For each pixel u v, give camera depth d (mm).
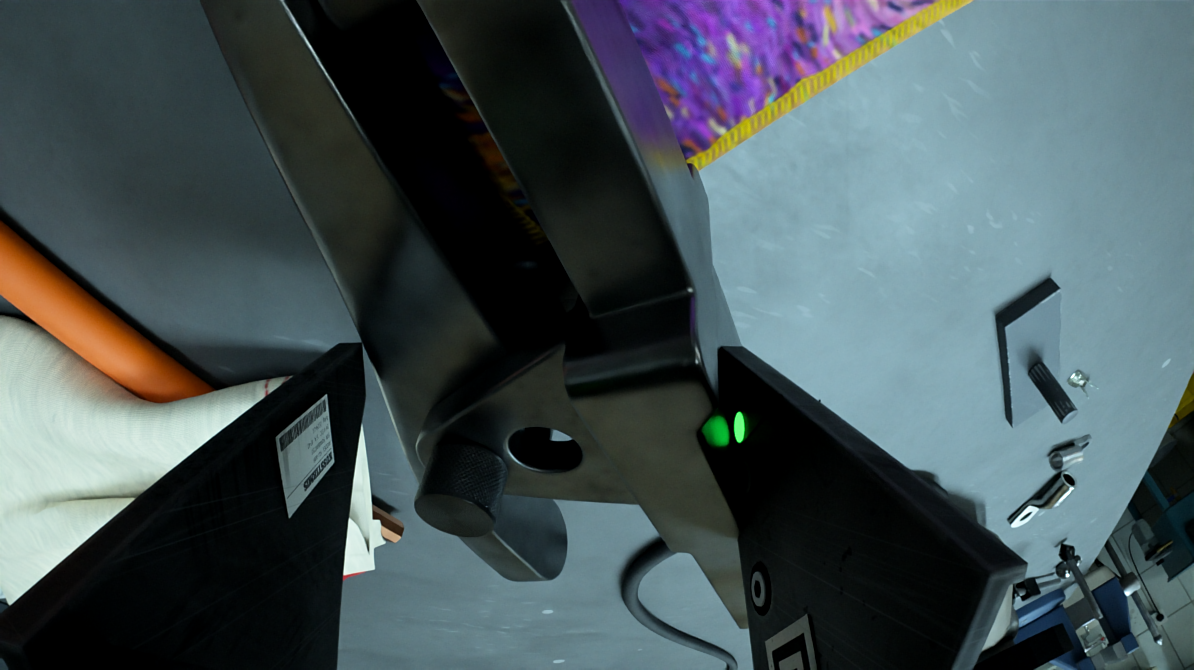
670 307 72
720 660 396
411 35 83
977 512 281
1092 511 373
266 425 58
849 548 56
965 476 239
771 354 153
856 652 51
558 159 62
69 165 81
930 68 98
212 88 81
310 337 125
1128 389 221
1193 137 114
